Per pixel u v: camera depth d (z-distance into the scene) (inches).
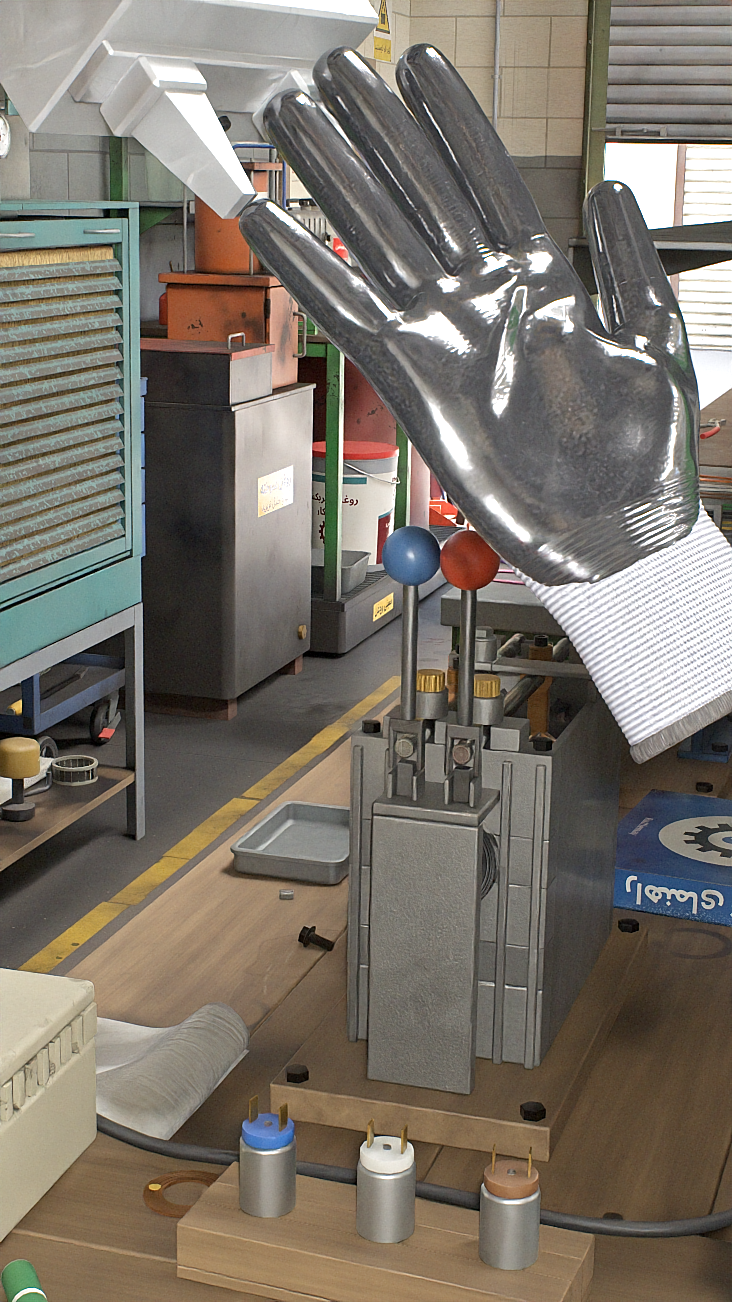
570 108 314.09
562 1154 44.13
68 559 142.17
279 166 201.09
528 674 49.94
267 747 185.70
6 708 173.19
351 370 243.42
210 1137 44.59
